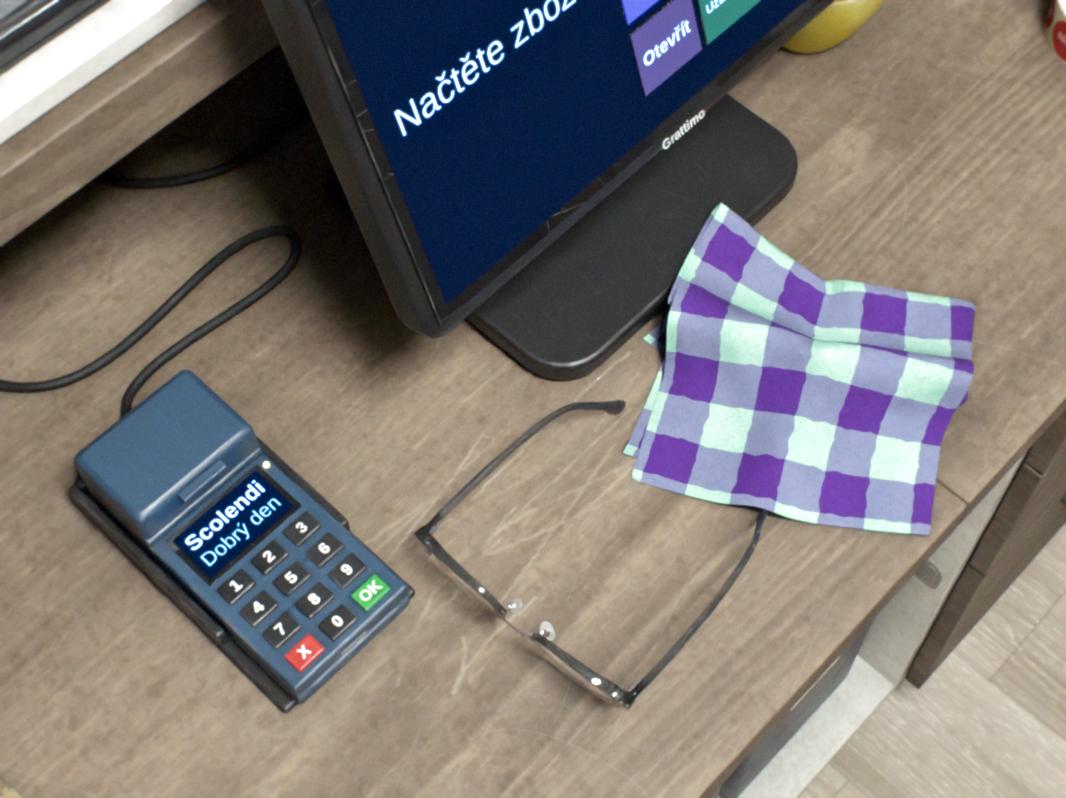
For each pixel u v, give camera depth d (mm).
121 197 968
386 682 814
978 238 950
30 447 883
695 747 796
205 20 744
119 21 723
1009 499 1292
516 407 894
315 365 908
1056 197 964
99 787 788
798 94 1006
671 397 892
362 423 889
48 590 840
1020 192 966
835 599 835
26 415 893
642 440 882
